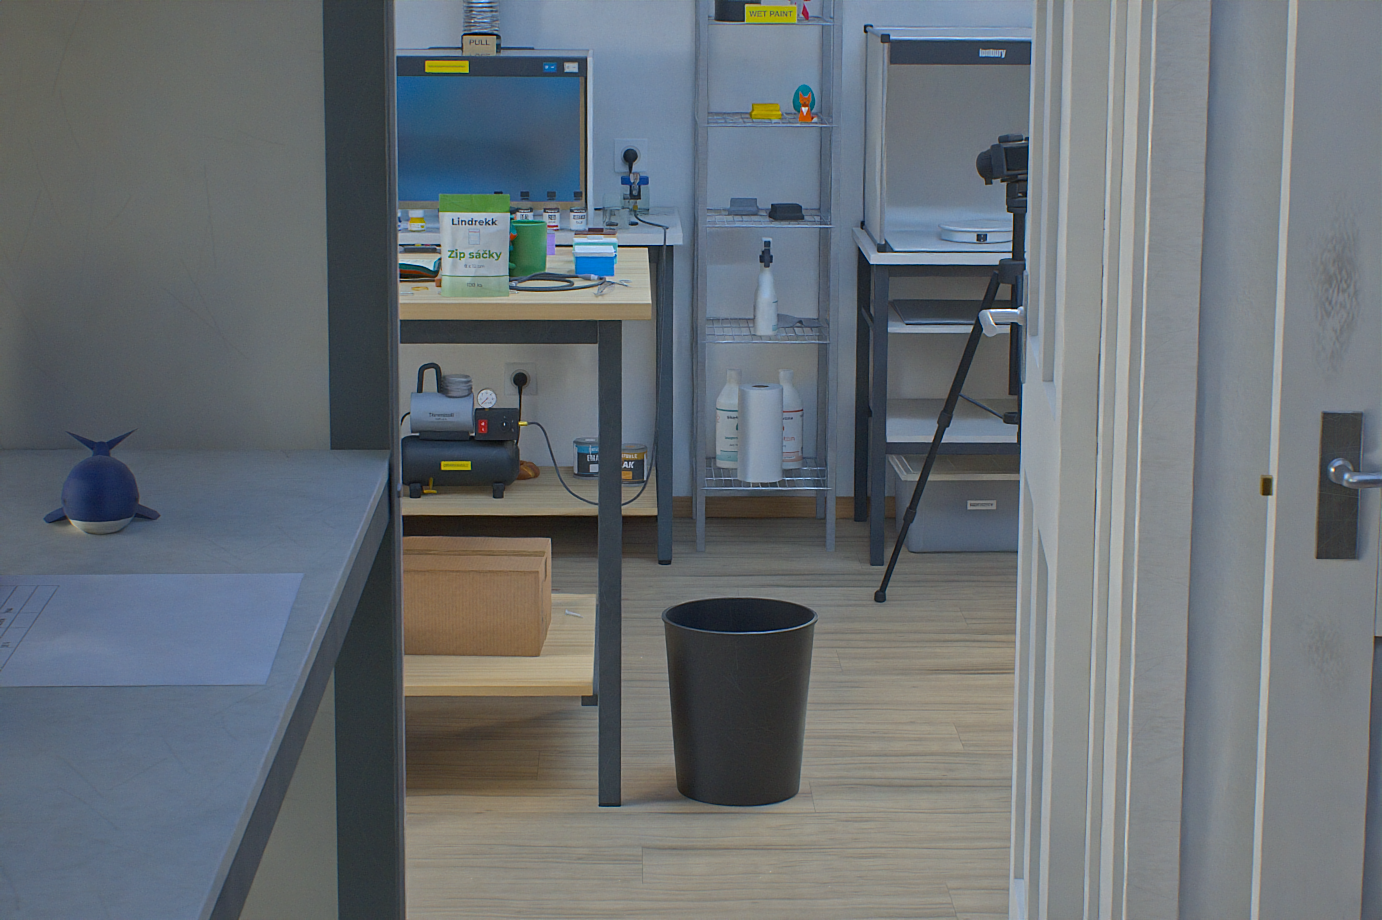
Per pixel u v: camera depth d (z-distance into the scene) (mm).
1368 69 2906
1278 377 2972
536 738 5704
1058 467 3266
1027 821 3811
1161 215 3032
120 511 1314
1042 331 3654
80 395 1522
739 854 5022
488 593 5413
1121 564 3114
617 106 7541
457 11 7488
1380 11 2895
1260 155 3035
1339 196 2929
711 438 7703
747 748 5257
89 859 878
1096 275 3211
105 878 861
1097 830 3245
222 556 1278
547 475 7544
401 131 7383
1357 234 2935
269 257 1511
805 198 7594
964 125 7503
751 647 5209
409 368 7652
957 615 6696
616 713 5248
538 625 5422
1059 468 3252
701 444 7278
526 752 5610
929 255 7029
